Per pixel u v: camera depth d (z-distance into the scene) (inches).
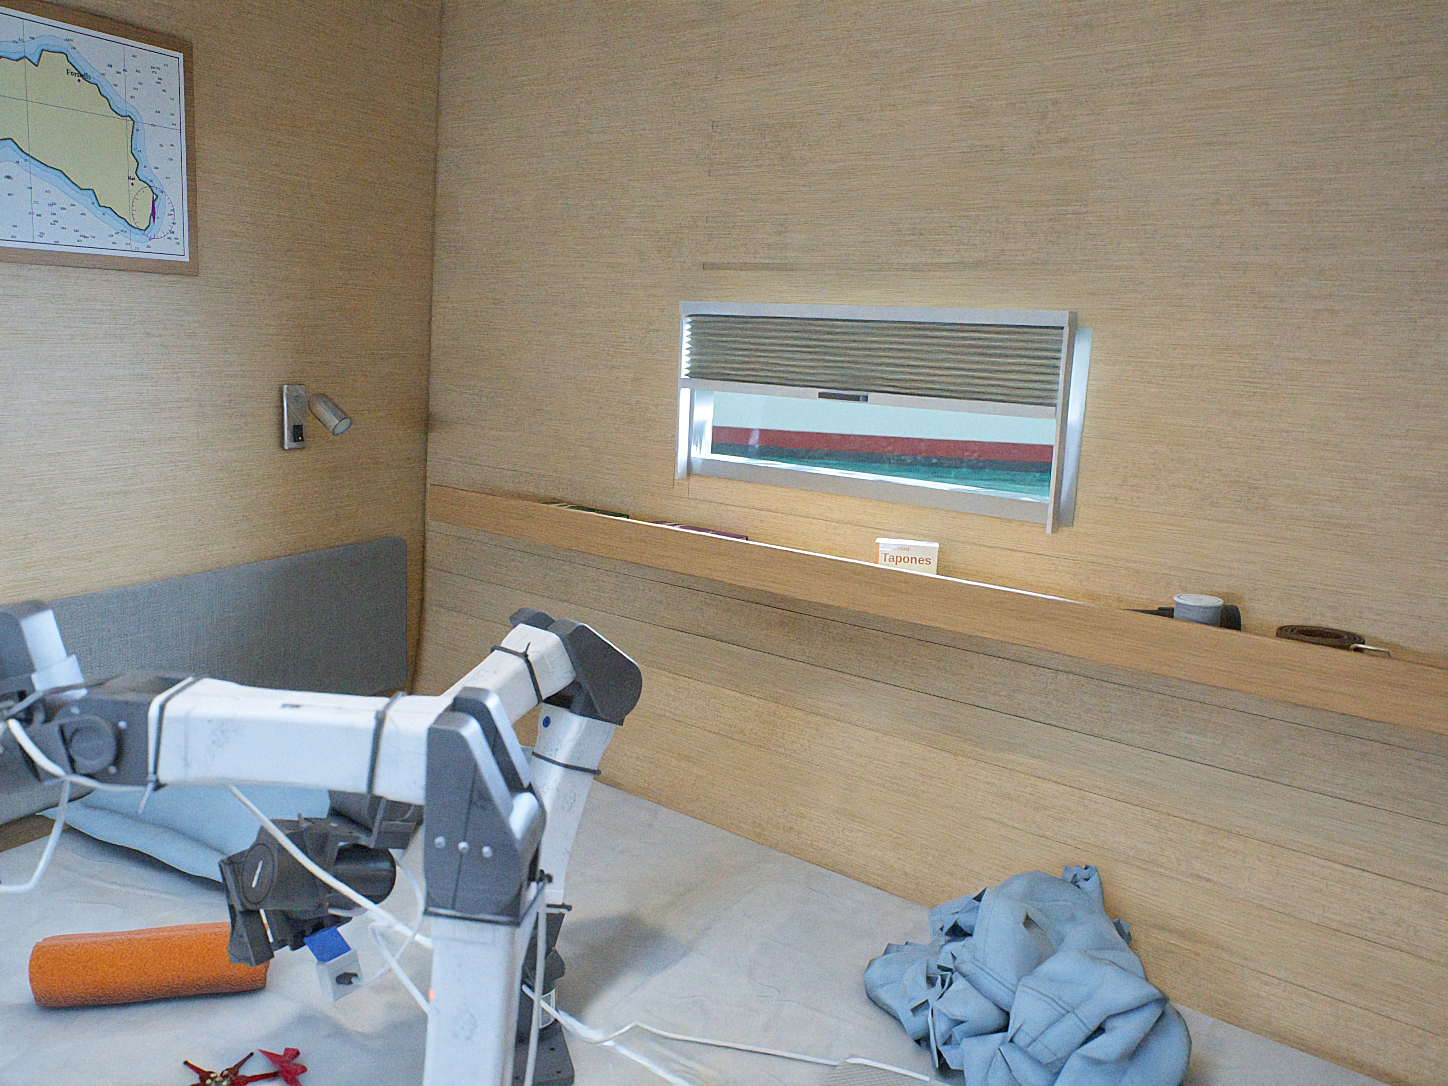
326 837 42.07
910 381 66.23
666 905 62.89
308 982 54.07
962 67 64.85
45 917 58.94
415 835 47.04
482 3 87.94
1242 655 49.83
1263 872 56.10
